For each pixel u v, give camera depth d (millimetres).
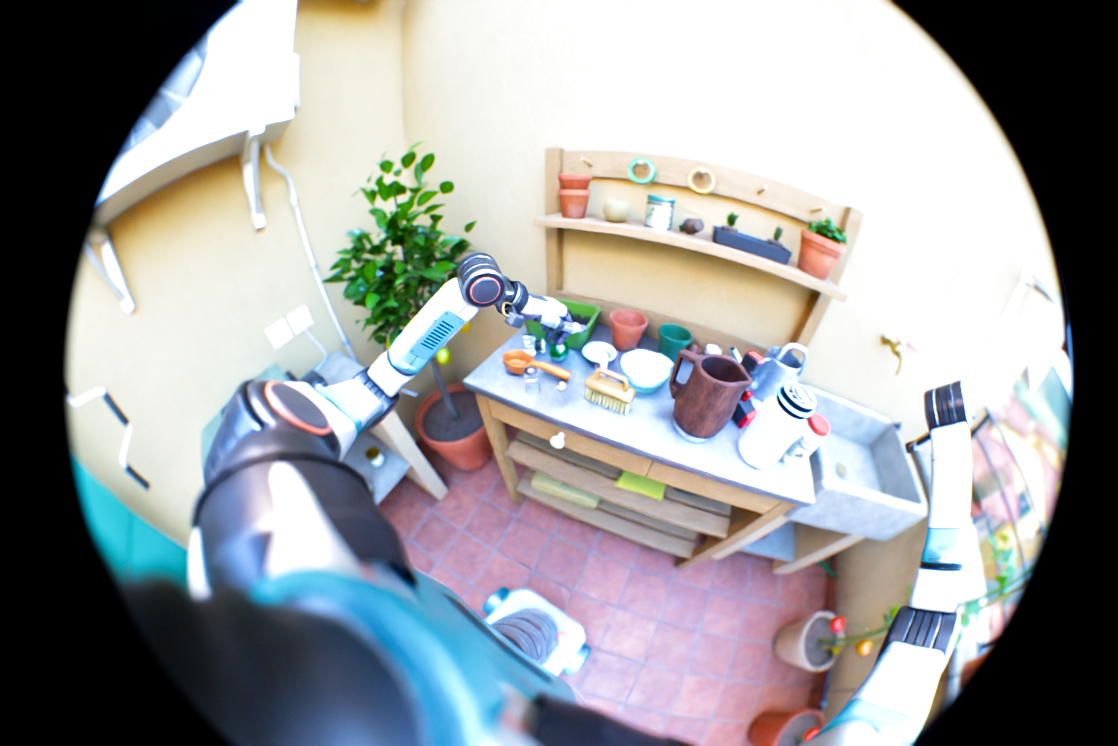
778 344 723
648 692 589
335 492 96
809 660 427
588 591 946
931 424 156
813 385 728
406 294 655
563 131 601
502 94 559
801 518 544
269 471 75
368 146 643
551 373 690
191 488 315
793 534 886
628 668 680
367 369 419
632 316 800
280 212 480
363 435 1065
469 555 1042
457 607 164
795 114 315
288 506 67
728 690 528
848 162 314
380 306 648
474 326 1313
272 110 193
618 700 573
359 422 274
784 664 544
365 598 51
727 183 509
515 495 1169
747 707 438
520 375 709
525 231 877
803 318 618
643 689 601
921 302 363
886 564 485
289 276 607
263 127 208
